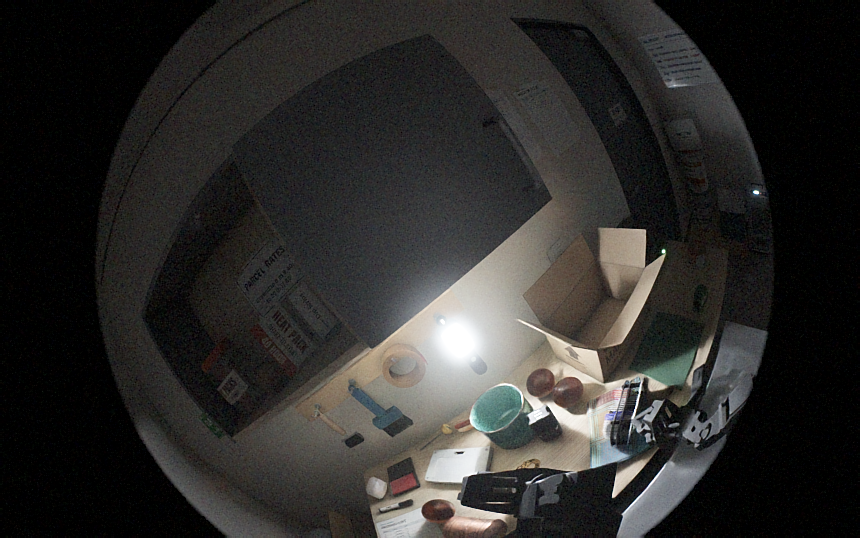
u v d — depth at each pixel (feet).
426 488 1.731
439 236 1.222
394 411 2.029
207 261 1.544
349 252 1.113
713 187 2.914
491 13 1.967
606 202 2.785
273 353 1.346
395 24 1.721
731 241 2.260
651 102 3.362
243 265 1.682
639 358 1.557
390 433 2.054
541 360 2.474
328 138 1.008
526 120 2.290
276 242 1.757
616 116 3.093
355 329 1.164
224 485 1.381
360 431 2.215
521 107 2.256
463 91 1.152
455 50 1.961
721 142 1.641
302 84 1.618
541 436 1.528
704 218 3.326
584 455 1.218
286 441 1.973
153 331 0.761
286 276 1.816
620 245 2.019
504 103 2.187
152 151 0.938
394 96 1.060
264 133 0.896
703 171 2.715
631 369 1.546
